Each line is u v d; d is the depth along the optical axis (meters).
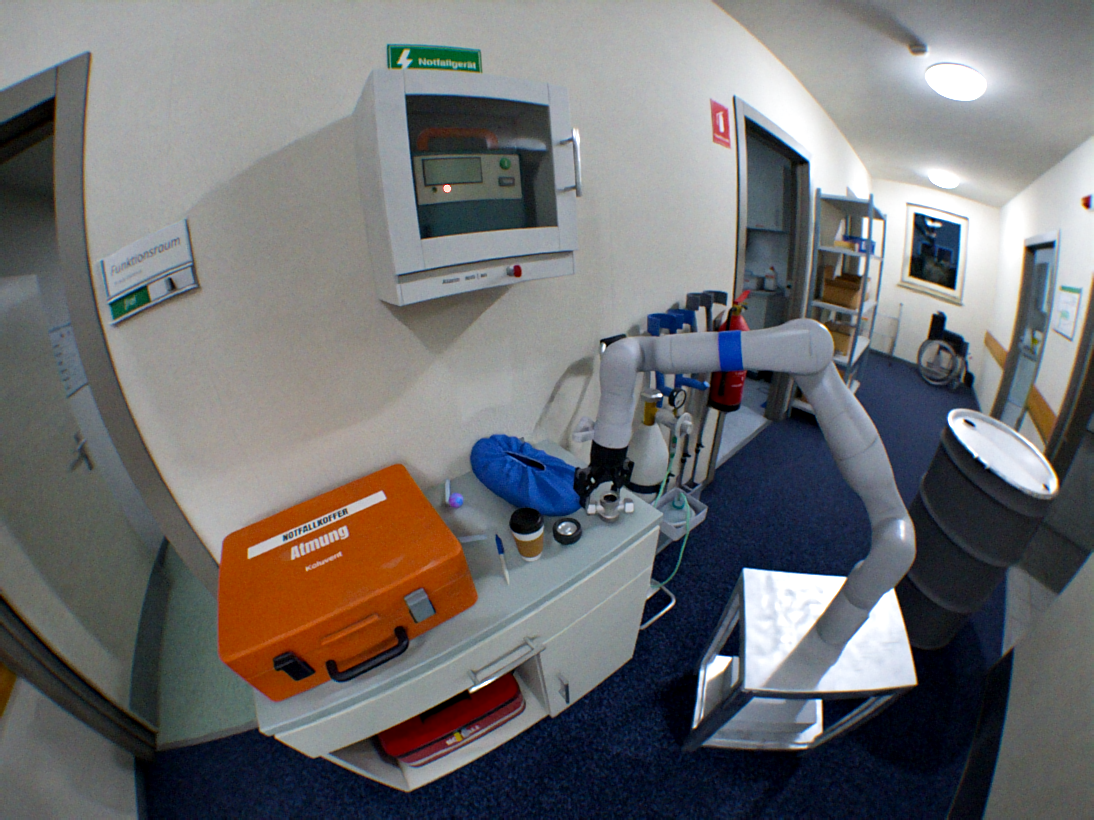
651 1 0.679
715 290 1.299
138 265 0.361
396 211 0.478
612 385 0.637
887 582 0.447
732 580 1.431
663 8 0.712
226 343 0.535
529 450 0.911
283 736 0.377
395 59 0.482
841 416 0.476
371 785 0.754
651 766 0.816
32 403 0.503
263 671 0.374
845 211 2.162
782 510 1.759
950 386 2.760
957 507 0.732
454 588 0.558
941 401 2.611
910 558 0.407
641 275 1.109
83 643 0.463
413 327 0.760
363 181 0.538
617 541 0.729
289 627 0.401
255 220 0.487
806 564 1.416
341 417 0.733
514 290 0.872
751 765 0.734
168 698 0.786
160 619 1.111
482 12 0.508
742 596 0.757
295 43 0.351
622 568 0.763
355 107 0.470
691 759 0.810
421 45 0.491
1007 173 0.795
